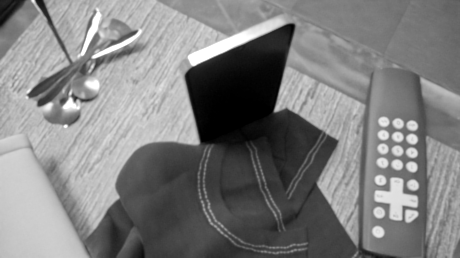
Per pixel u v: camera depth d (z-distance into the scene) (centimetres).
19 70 42.9
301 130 41.0
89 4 45.6
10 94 42.0
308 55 44.1
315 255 37.1
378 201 36.7
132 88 42.4
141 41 44.2
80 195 38.8
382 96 40.2
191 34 44.6
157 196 34.6
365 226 36.3
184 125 41.2
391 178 37.3
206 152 36.1
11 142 34.7
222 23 45.2
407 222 36.4
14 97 41.9
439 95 42.8
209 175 36.1
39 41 44.1
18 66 43.1
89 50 41.7
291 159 39.8
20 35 44.4
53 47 43.9
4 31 44.5
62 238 33.3
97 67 43.2
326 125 41.4
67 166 39.7
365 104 42.4
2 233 31.7
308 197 38.8
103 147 40.4
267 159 37.0
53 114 40.7
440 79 126.4
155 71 43.1
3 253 31.1
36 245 32.3
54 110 40.7
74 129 40.9
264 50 28.2
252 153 37.3
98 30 44.0
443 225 38.4
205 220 35.5
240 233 34.9
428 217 38.6
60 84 40.0
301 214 38.3
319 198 38.8
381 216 36.3
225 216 35.5
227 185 36.4
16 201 33.0
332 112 41.9
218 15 45.6
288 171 39.3
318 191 39.0
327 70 43.6
